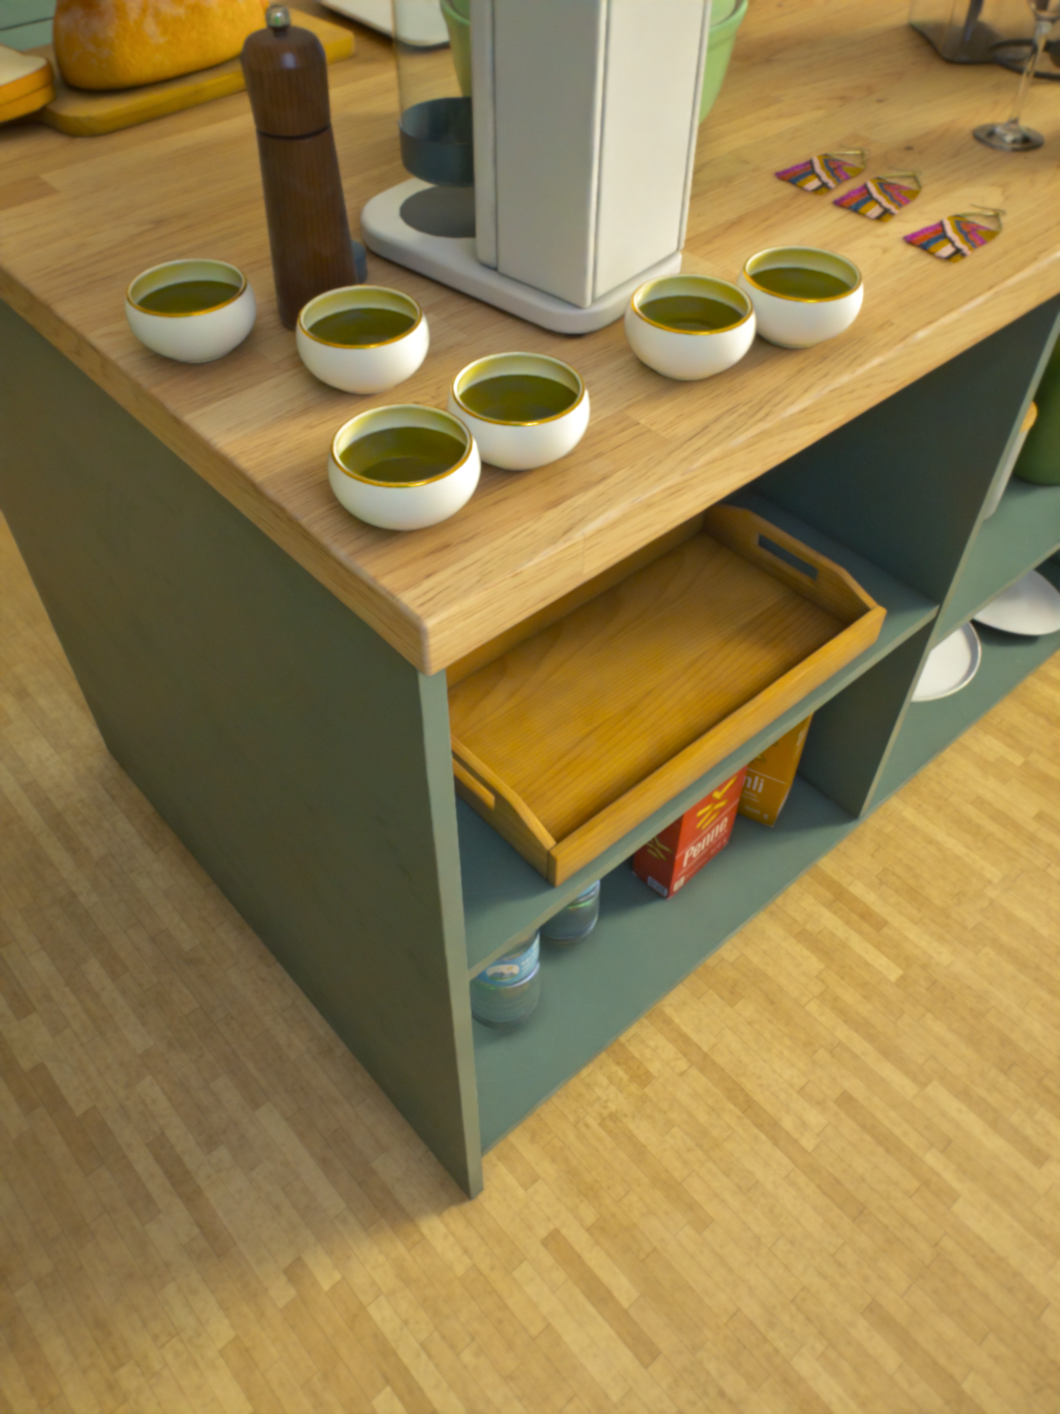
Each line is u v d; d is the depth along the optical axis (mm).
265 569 677
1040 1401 1089
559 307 691
